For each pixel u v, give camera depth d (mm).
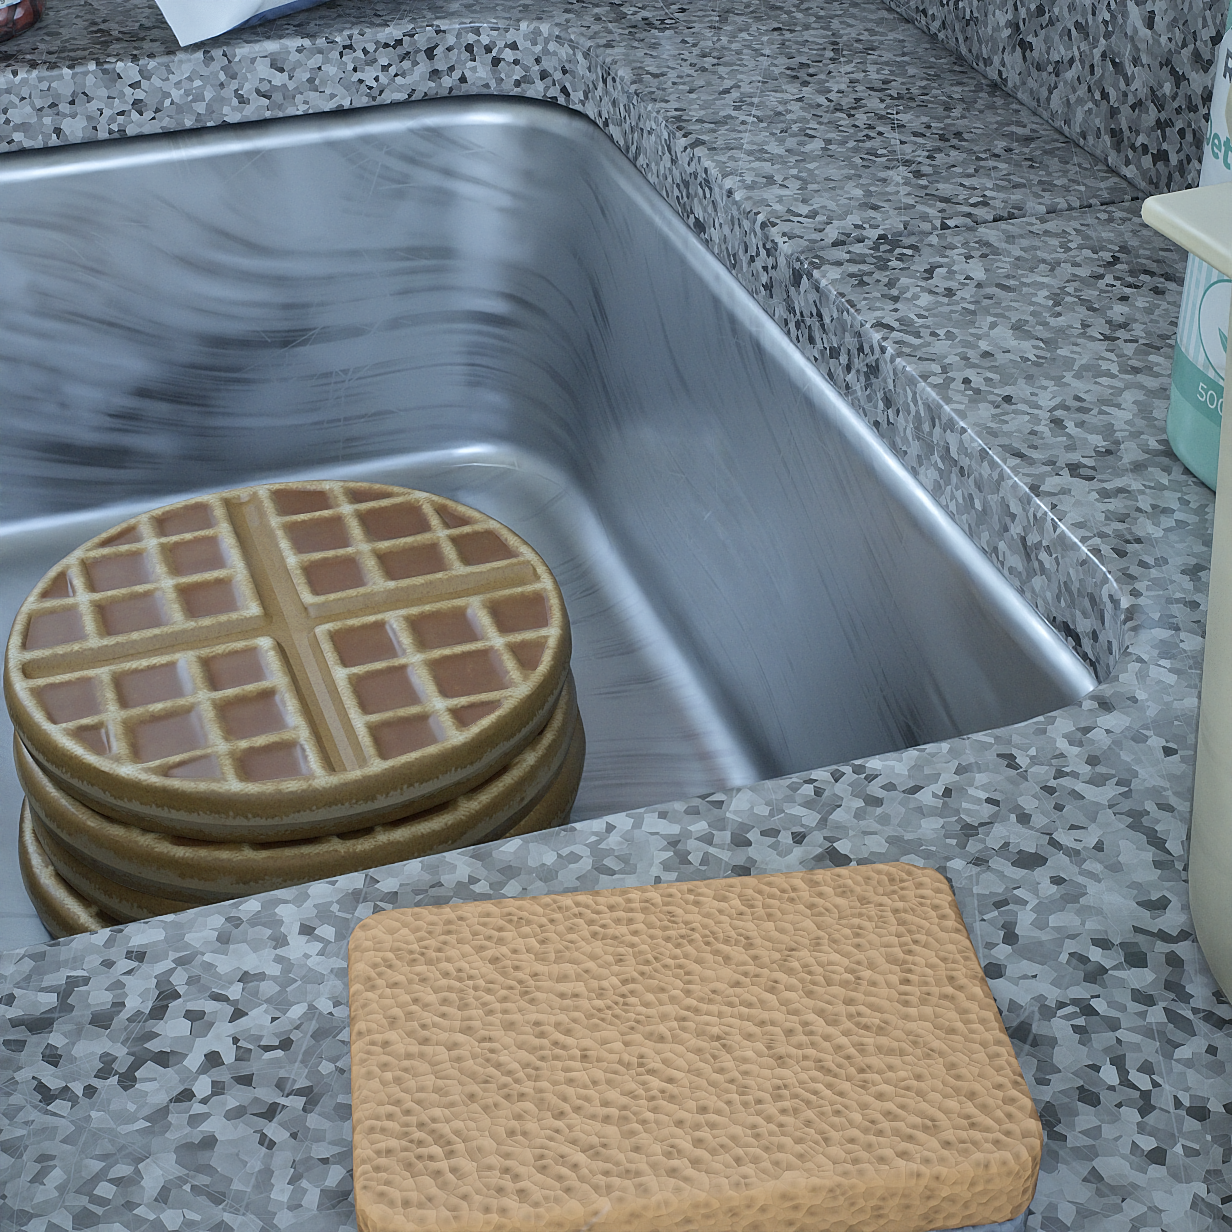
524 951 365
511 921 371
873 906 373
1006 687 553
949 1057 343
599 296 824
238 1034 378
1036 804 429
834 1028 348
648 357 780
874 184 685
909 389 583
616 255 799
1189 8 632
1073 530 514
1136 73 666
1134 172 678
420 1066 342
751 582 713
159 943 397
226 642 678
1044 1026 379
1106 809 428
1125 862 415
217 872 617
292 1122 361
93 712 643
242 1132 360
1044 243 648
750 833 422
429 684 652
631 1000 354
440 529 724
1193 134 643
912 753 443
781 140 715
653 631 799
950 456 566
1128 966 391
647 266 768
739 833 422
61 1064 372
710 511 741
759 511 698
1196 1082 368
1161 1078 369
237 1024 380
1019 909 404
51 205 799
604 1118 333
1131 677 465
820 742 675
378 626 681
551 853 418
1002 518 544
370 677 658
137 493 864
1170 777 436
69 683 654
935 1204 328
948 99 745
